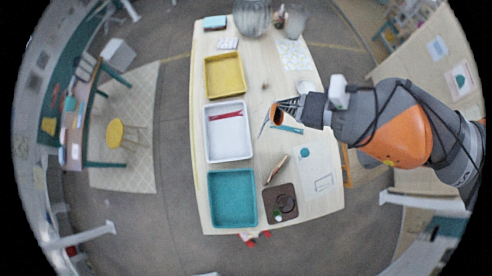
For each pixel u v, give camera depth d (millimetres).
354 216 1321
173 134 1528
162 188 1402
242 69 744
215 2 2055
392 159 148
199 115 738
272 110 349
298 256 1238
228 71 787
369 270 1056
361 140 186
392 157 146
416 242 924
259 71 792
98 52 1945
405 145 122
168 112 1582
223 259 1237
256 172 681
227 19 898
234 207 642
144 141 1504
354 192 1388
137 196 1367
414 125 110
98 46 2009
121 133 1036
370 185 1397
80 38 1599
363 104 177
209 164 688
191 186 1416
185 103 1604
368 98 176
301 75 790
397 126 132
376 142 163
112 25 2181
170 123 1555
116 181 1386
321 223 1325
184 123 1554
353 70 1737
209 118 730
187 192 1402
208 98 710
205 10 1994
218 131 717
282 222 629
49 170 895
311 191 659
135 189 1379
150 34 1906
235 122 726
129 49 1600
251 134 718
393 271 769
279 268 1205
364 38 1943
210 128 720
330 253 1224
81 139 742
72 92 863
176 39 1836
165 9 2085
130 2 2411
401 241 1106
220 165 687
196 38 855
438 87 473
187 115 1573
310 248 1258
